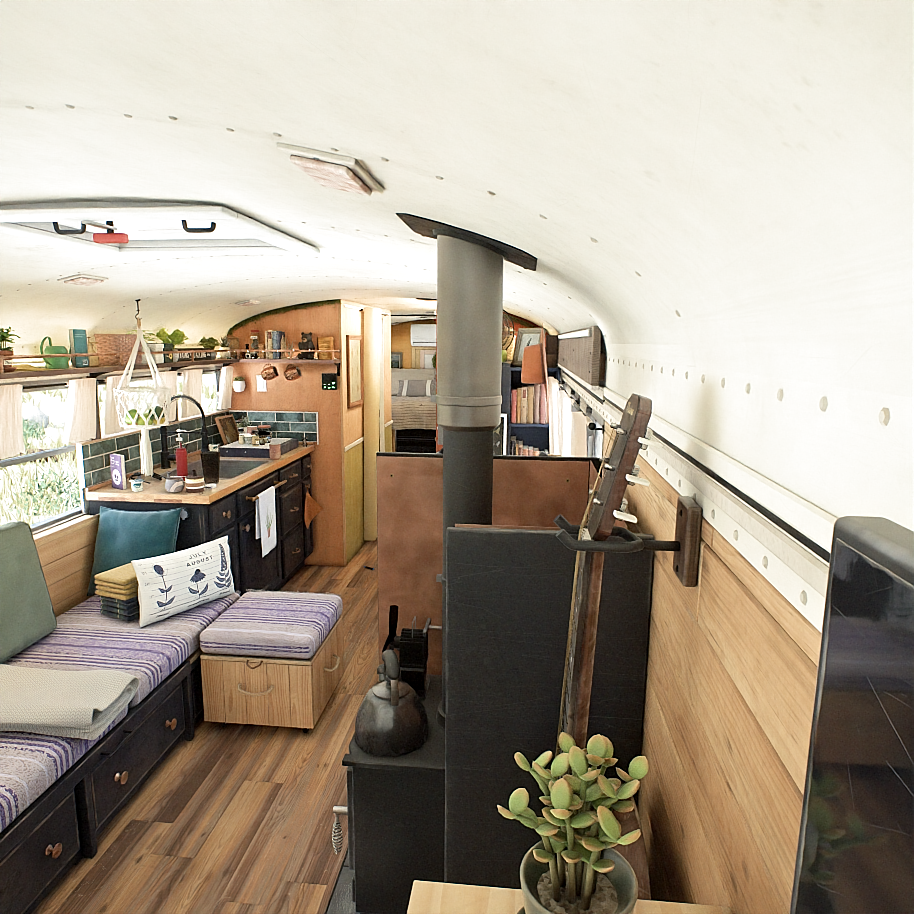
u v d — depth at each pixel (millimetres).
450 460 1305
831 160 287
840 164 284
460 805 1060
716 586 657
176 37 518
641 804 1010
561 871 517
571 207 664
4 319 2684
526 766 522
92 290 2800
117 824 2310
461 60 404
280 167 973
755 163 338
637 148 416
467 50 386
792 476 479
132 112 785
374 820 1315
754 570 553
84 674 2278
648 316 936
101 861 2144
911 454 332
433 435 7602
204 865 2134
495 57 379
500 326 1273
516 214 837
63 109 807
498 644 1008
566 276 1208
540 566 981
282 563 4349
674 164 407
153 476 3594
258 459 4228
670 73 304
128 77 653
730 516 606
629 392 1234
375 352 5286
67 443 3122
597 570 744
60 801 2020
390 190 969
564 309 1930
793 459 478
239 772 2599
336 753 2727
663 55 292
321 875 2100
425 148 662
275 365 4789
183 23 484
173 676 2632
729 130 324
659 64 302
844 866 244
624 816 803
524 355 3299
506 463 1593
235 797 2456
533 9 307
